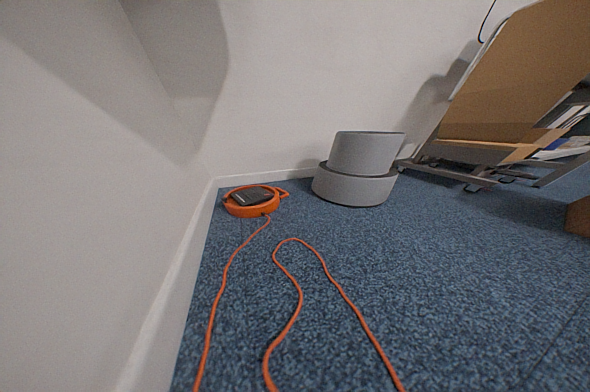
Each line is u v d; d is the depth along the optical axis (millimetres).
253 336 238
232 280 323
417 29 599
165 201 315
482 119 670
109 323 157
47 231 131
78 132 179
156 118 373
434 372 204
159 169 325
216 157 689
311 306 278
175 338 223
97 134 203
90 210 169
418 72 732
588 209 503
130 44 347
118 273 180
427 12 570
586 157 685
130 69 320
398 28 575
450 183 886
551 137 868
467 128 737
